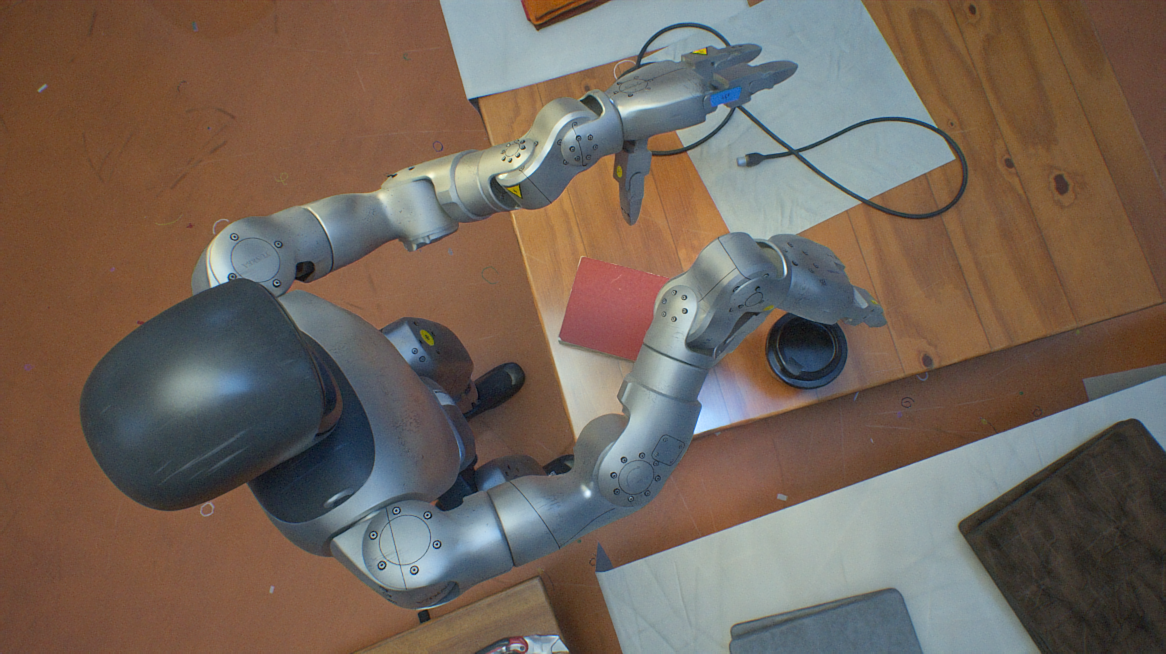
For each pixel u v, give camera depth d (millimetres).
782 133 1038
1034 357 1735
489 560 620
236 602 1702
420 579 596
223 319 453
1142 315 1743
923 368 983
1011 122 1031
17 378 1798
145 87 1906
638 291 983
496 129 1052
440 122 1868
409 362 1062
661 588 946
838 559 946
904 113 1037
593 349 973
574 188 1035
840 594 939
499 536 621
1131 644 864
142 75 1911
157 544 1727
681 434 651
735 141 1037
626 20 1071
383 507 633
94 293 1825
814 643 874
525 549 631
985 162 1024
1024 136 1028
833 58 1052
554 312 1009
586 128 688
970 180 1020
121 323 1811
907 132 1032
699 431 978
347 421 619
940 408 1723
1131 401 965
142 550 1726
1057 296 992
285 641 1685
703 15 1069
